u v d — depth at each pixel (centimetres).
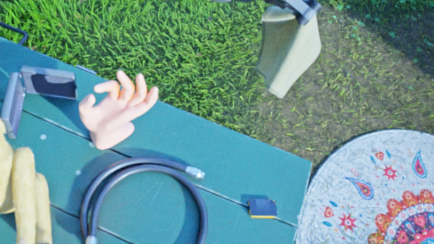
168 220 58.9
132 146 65.8
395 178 123.9
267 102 140.4
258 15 164.1
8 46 76.8
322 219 115.3
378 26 167.3
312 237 112.0
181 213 59.6
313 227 113.8
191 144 66.6
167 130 67.9
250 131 133.2
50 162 63.3
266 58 53.8
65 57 139.1
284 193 62.2
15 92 68.3
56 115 68.4
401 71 152.7
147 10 163.1
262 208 60.0
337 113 139.1
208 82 143.2
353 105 141.6
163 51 151.5
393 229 113.5
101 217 58.6
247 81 145.4
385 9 174.5
